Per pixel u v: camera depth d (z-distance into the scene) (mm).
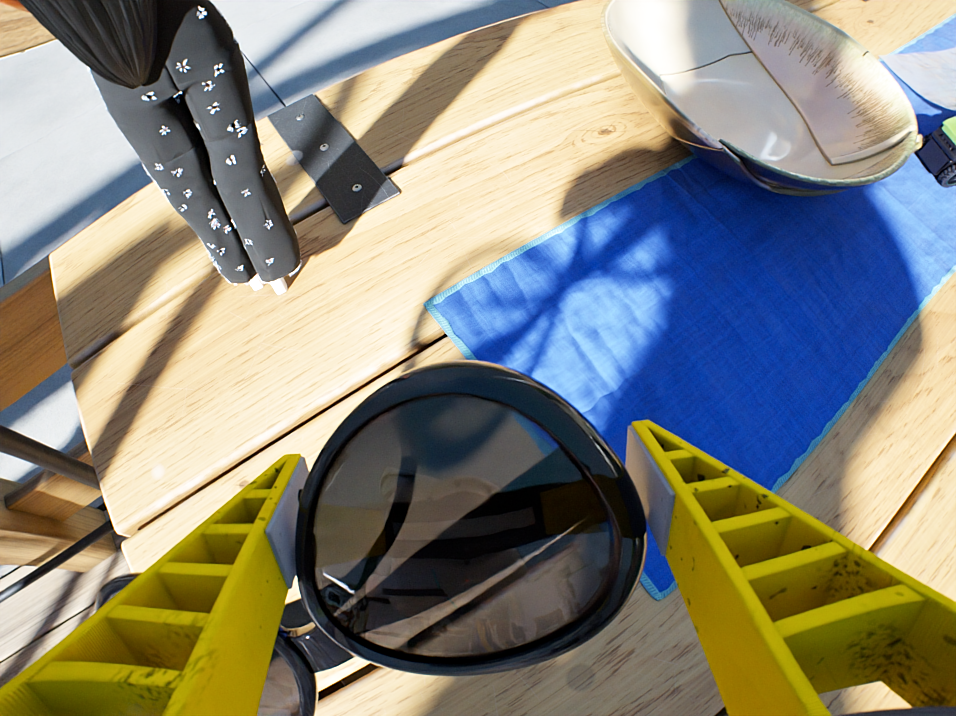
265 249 246
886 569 62
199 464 248
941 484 228
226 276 262
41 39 261
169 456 250
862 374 258
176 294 297
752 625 61
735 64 361
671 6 344
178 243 309
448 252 297
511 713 198
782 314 276
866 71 298
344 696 202
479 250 297
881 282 286
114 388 267
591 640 211
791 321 274
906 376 257
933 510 223
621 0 319
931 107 370
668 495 95
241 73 168
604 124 343
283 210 240
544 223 305
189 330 281
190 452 251
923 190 324
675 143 336
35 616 730
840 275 288
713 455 243
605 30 291
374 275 292
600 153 330
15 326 397
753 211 309
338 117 352
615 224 303
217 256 246
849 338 268
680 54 359
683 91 353
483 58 380
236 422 257
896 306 278
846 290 283
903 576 60
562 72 371
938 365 260
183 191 200
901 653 61
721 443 246
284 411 260
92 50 124
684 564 89
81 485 639
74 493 641
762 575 69
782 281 285
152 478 245
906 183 327
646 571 222
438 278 290
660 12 344
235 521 102
